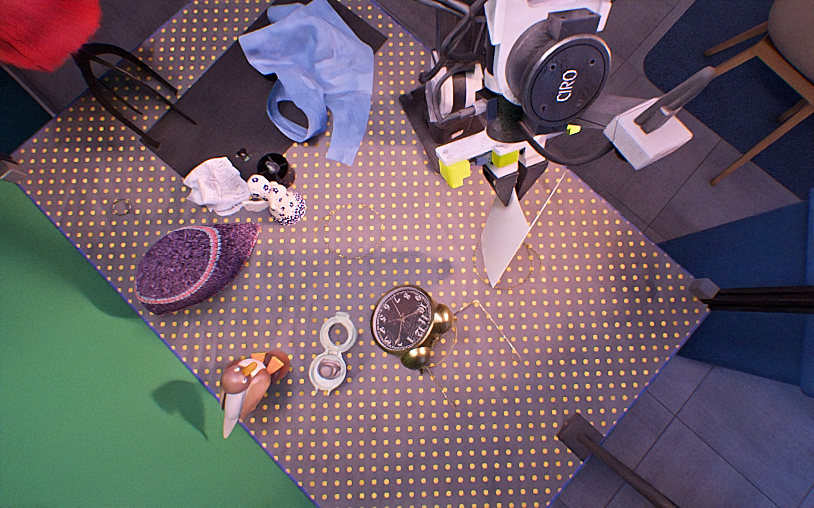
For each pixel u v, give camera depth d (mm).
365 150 652
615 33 1617
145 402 473
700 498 1344
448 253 625
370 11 692
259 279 618
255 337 604
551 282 618
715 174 1524
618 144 214
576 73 207
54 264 551
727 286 1000
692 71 1591
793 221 849
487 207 637
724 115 1562
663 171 1525
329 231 630
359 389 593
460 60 292
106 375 459
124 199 634
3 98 1226
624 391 593
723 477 1354
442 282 618
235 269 593
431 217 634
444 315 512
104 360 476
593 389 593
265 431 583
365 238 629
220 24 687
